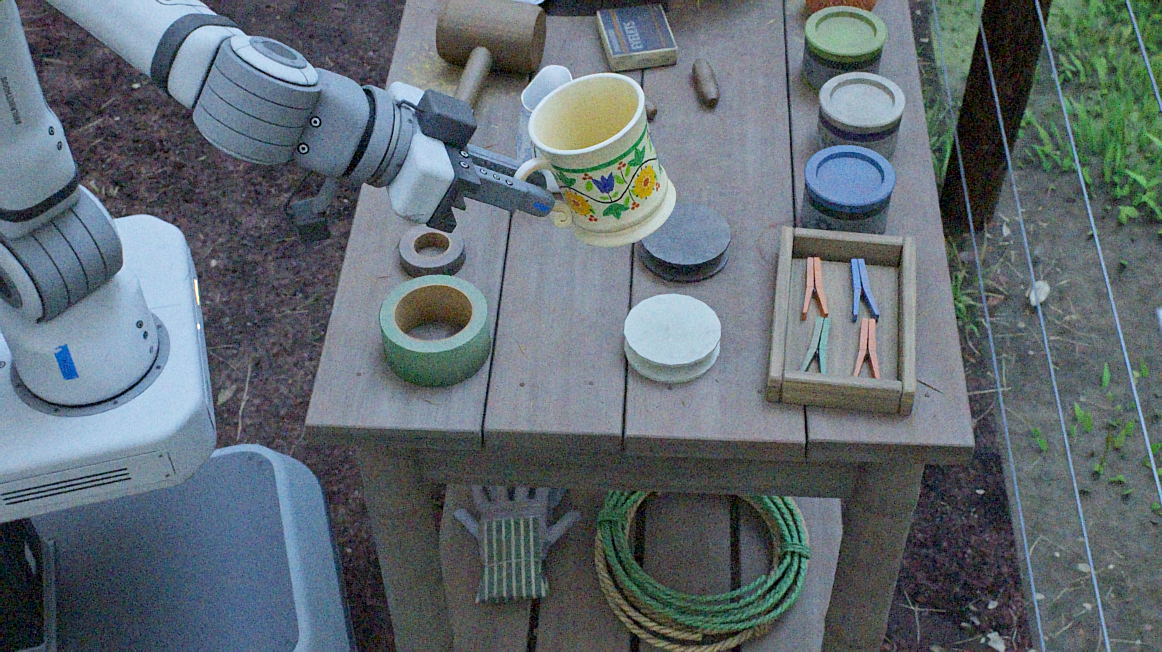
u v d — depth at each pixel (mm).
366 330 1428
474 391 1374
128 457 1516
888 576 1543
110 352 1514
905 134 1611
